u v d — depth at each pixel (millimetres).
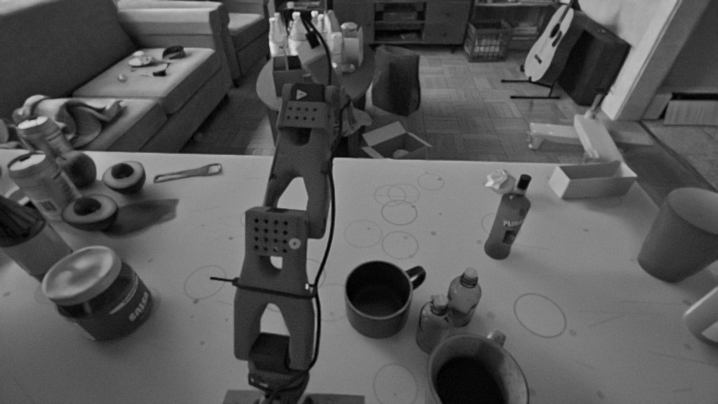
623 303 484
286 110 332
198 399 405
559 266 534
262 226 277
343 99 345
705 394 396
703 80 2169
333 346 449
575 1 2232
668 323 461
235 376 424
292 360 295
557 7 2824
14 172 557
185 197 680
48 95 1799
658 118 2305
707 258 448
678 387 402
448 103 2542
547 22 2945
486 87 2730
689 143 2076
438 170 725
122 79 1883
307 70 401
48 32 1838
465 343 339
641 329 456
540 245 566
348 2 3025
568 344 443
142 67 2077
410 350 442
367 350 444
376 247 572
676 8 1850
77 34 1997
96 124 1485
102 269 422
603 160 1637
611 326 460
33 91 1731
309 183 314
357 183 699
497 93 2646
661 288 501
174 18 2251
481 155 2036
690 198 493
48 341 464
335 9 3071
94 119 1473
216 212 645
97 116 1483
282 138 332
